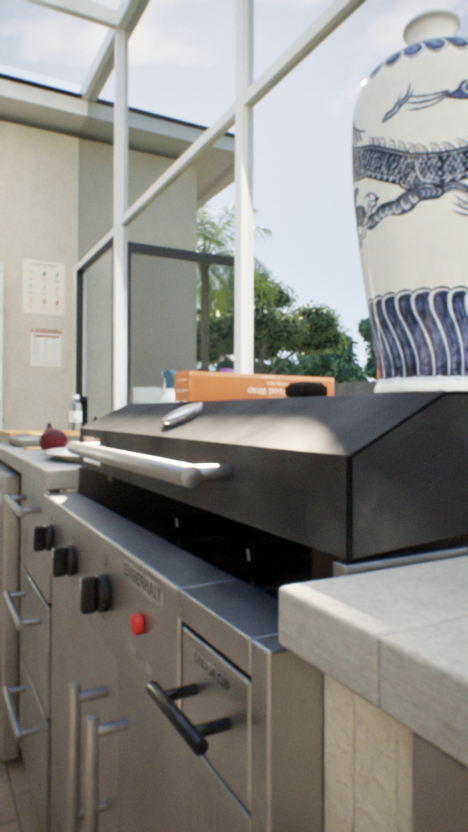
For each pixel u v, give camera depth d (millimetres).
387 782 343
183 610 505
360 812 364
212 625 454
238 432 607
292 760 387
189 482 540
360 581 389
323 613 336
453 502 464
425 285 545
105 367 4428
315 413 555
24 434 2530
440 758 278
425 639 290
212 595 497
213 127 2255
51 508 1049
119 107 3356
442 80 528
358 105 594
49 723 1196
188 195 4771
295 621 360
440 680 259
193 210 4791
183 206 4749
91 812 686
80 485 1143
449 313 543
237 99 2069
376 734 352
